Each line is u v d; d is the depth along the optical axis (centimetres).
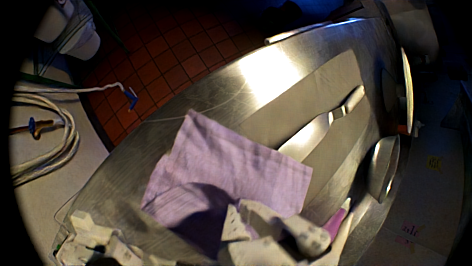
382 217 35.0
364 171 32.4
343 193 28.4
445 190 16.2
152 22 70.3
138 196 12.3
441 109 34.3
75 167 32.5
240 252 6.0
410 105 23.7
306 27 27.7
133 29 65.2
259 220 10.7
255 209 11.7
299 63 17.8
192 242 12.7
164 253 14.0
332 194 26.0
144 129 11.9
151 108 83.9
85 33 27.2
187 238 12.7
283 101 17.5
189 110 13.4
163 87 84.9
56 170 20.2
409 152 43.3
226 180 14.9
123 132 77.3
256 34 104.1
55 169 19.8
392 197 37.3
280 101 17.3
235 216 10.5
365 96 27.1
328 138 22.1
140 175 12.2
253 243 6.8
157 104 85.2
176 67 86.0
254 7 98.4
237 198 13.5
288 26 114.7
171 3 71.5
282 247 6.9
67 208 18.8
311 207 23.6
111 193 10.8
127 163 11.5
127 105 76.1
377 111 32.1
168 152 13.2
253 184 14.7
